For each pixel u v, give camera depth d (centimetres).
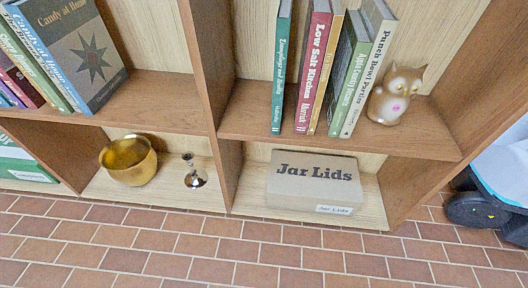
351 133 53.1
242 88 62.8
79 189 81.1
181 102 57.9
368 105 56.5
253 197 83.9
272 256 82.1
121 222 87.9
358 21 42.4
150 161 80.9
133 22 57.3
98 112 54.2
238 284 76.0
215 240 84.9
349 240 86.9
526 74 38.6
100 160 76.6
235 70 64.5
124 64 66.6
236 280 76.7
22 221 86.6
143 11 55.1
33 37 40.0
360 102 44.4
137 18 56.5
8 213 88.4
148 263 79.0
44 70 46.2
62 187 83.4
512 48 41.4
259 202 82.7
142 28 58.2
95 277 75.6
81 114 53.5
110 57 56.8
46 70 45.9
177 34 58.5
